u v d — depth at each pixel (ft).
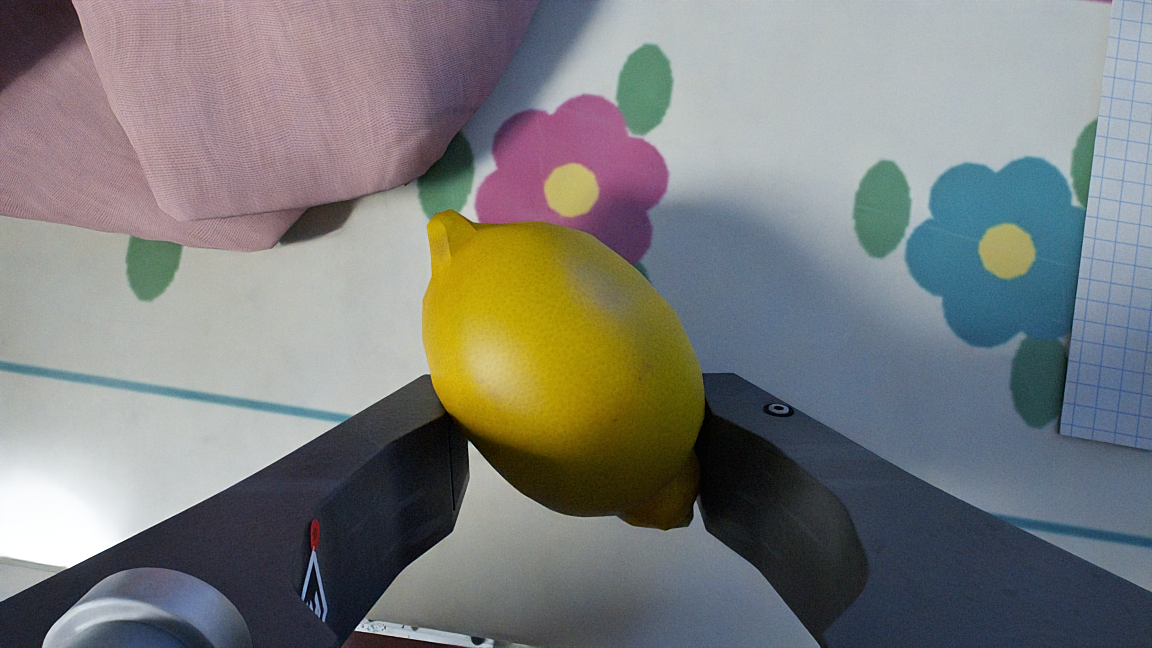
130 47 0.403
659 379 0.345
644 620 0.472
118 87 0.408
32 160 0.462
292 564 0.243
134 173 0.457
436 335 0.363
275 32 0.403
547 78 0.504
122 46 0.404
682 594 0.473
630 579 0.475
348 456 0.325
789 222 0.491
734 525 0.374
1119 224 0.484
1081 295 0.481
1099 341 0.478
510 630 0.474
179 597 0.174
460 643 1.357
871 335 0.484
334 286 0.496
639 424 0.341
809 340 0.484
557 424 0.333
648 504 0.380
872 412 0.479
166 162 0.412
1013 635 0.206
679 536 0.476
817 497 0.300
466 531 0.480
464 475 0.433
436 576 0.478
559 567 0.476
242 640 0.183
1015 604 0.219
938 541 0.254
